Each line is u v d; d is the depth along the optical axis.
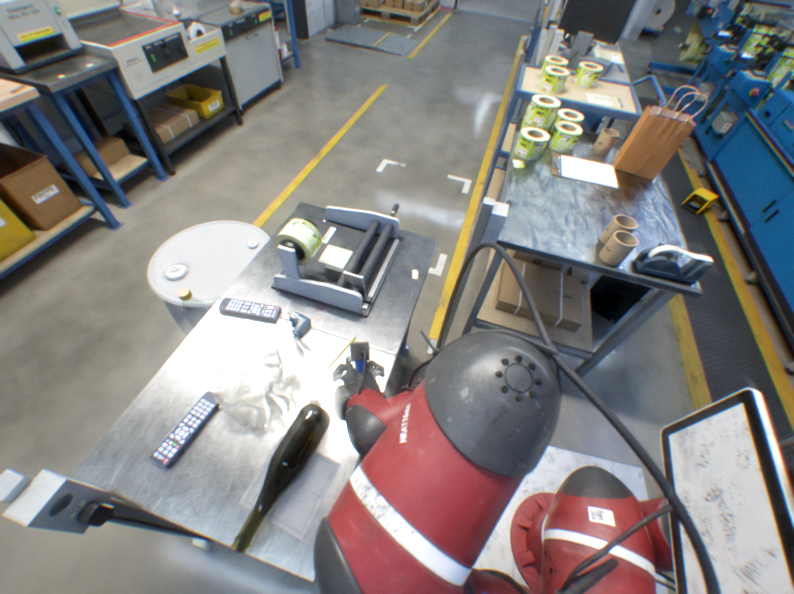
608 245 1.322
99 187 2.515
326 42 5.211
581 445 1.747
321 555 0.219
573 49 2.389
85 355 1.842
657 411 1.894
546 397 0.237
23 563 1.310
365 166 3.185
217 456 0.821
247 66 3.457
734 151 3.143
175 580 1.313
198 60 2.780
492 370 0.238
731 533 0.366
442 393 0.243
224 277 1.312
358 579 0.206
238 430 0.861
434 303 2.245
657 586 0.726
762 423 0.374
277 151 3.229
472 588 0.240
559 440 1.755
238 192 2.804
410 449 0.233
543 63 2.205
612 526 0.455
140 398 0.891
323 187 2.935
